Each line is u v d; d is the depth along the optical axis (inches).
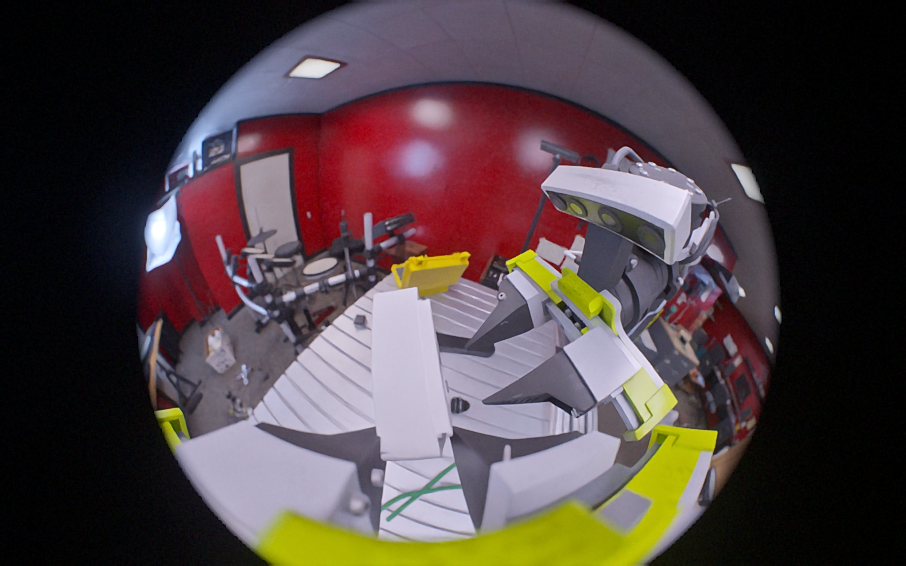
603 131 21.92
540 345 23.84
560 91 17.83
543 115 26.26
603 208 2.33
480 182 44.72
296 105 18.96
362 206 62.40
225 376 22.90
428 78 23.68
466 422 14.78
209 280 23.36
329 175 56.86
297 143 36.56
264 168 29.79
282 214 50.65
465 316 25.43
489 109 29.70
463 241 58.17
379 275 79.16
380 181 53.45
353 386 14.90
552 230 45.51
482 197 47.33
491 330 5.47
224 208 20.93
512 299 5.43
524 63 11.86
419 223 59.49
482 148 38.13
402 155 45.39
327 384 14.12
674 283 2.94
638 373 2.50
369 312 22.64
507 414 15.90
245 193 27.56
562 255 48.44
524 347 23.09
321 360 16.16
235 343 32.58
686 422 30.40
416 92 29.30
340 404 13.16
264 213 41.22
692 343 61.84
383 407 2.34
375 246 36.51
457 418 14.96
